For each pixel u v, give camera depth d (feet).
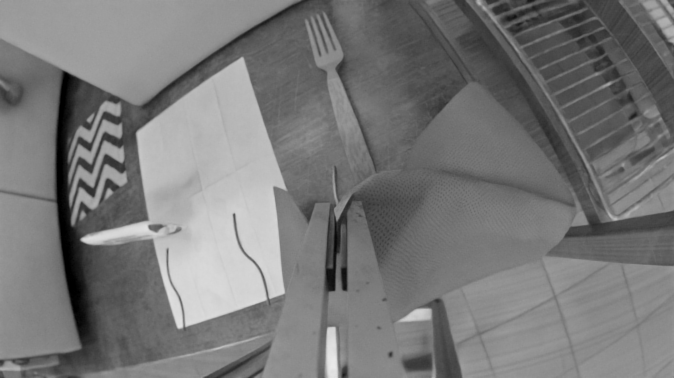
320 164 0.859
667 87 0.301
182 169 0.995
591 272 2.815
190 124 1.020
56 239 1.080
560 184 0.674
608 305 2.669
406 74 0.837
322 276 0.257
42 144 1.145
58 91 1.323
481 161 0.702
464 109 0.768
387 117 0.831
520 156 0.696
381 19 0.889
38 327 0.805
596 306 2.719
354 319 0.215
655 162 1.001
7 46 0.940
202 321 0.882
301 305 0.230
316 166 0.862
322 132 0.874
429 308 2.884
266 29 1.004
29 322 0.773
